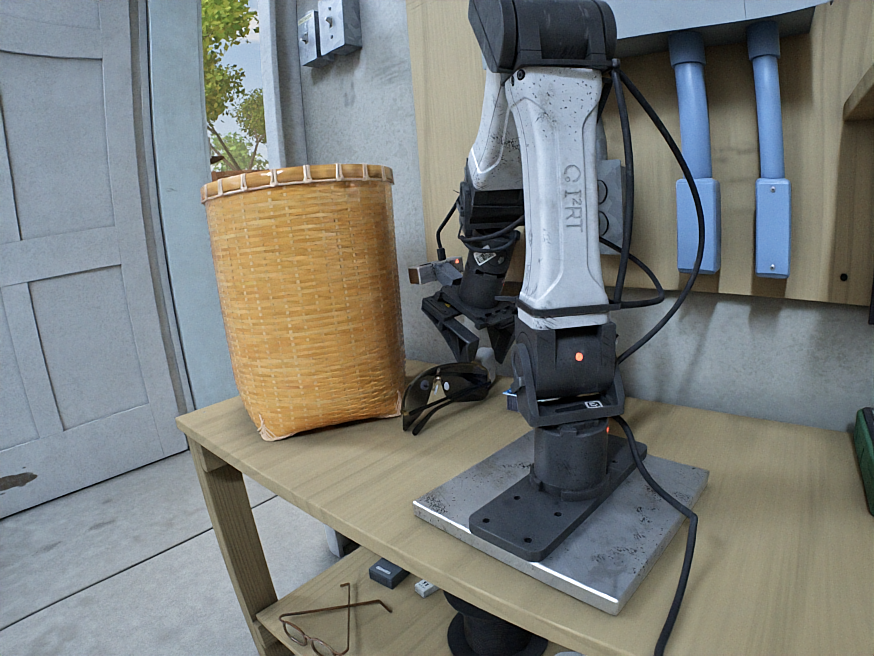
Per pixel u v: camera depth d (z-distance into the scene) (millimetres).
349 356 565
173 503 1410
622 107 305
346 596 805
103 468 1538
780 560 284
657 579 297
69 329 1425
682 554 317
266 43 853
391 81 788
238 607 968
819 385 472
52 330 1380
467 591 321
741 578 278
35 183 1270
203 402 1836
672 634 247
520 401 387
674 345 591
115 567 1081
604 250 556
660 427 525
